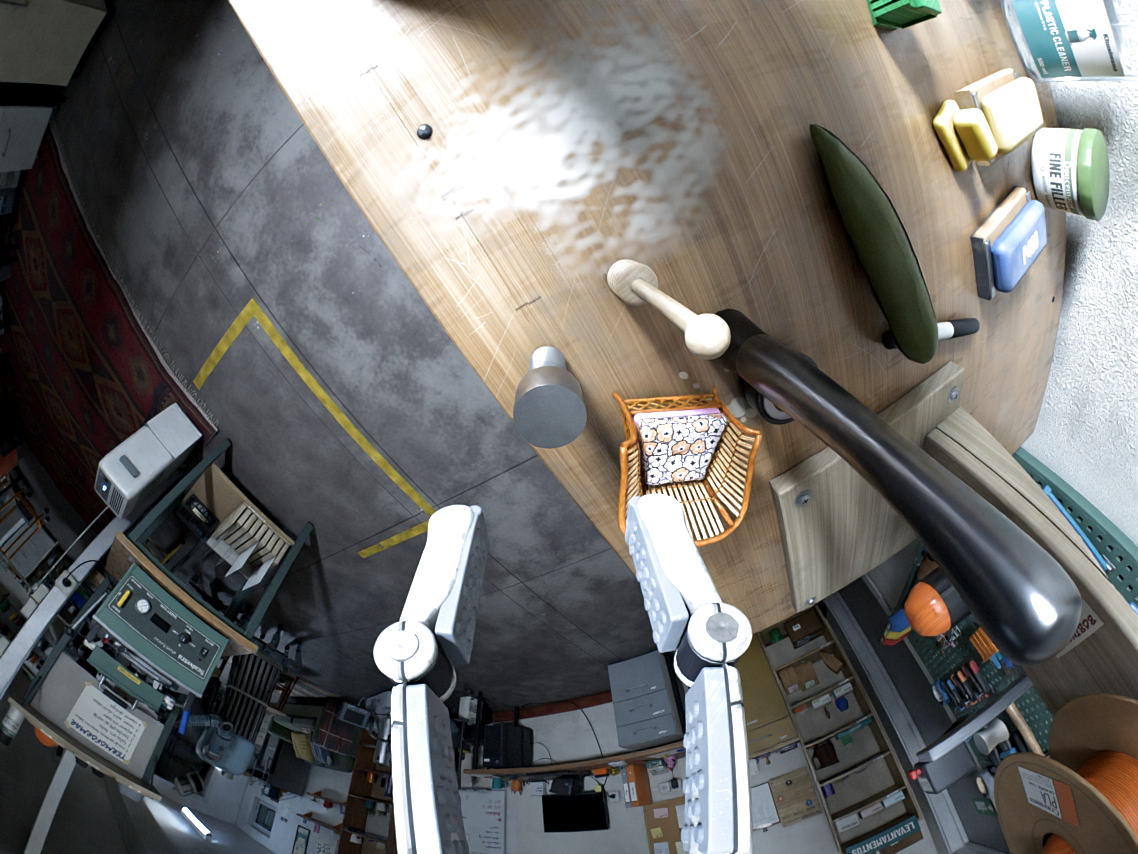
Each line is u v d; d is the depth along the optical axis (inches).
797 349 8.06
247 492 54.45
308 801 91.27
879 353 8.19
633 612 75.17
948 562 2.10
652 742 67.80
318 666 95.01
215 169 29.13
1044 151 3.74
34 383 36.64
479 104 5.37
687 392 8.51
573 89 5.30
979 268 6.57
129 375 40.60
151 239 31.24
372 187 5.96
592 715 97.35
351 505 56.01
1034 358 8.49
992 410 9.70
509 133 5.70
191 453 49.53
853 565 12.27
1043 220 4.49
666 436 7.33
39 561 58.89
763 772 58.27
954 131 4.54
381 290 39.88
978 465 6.83
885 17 3.43
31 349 32.46
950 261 6.76
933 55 3.83
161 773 78.61
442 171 5.96
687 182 6.22
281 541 50.75
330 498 55.19
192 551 56.40
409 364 44.67
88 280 30.72
